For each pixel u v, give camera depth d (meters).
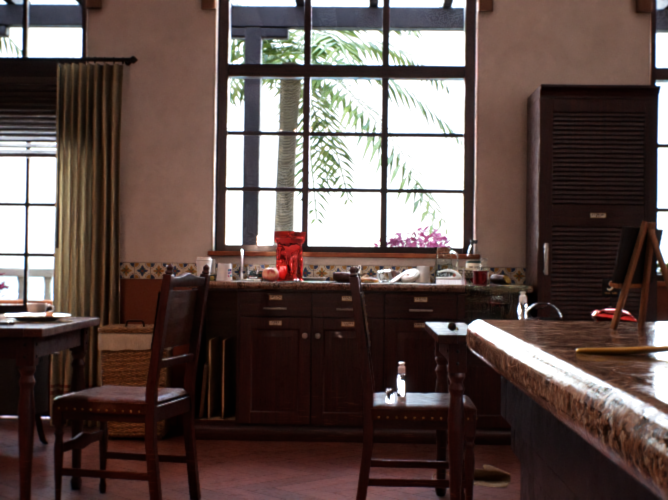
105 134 6.760
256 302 6.336
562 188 6.305
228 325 6.807
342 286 6.297
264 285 6.308
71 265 6.768
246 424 6.347
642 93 6.289
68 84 6.808
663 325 1.454
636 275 1.347
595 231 6.308
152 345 4.332
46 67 6.986
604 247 6.298
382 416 4.278
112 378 6.283
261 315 6.335
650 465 0.554
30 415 4.152
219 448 6.046
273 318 6.333
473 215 6.922
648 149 6.293
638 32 6.805
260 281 6.436
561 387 0.811
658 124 6.295
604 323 1.487
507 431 6.307
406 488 5.021
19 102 6.931
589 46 6.812
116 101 6.782
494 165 6.815
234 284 6.313
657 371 0.786
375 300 6.319
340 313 6.323
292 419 6.321
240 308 6.339
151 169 6.869
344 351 6.321
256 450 5.997
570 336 1.185
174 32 6.878
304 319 6.328
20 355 4.147
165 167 6.867
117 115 6.804
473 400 6.301
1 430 6.585
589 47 6.812
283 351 6.329
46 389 5.862
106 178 6.765
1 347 4.164
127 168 6.873
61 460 4.424
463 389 4.117
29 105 6.933
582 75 6.810
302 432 6.326
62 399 4.412
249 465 5.544
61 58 6.793
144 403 4.332
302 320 6.328
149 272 6.855
